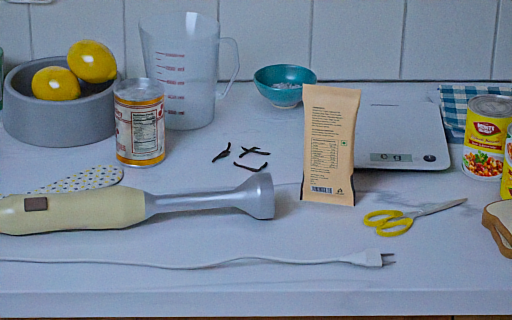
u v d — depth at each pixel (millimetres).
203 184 1883
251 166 1934
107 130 1997
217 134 2023
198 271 1682
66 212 1734
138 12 2138
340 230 1777
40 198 1726
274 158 1957
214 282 1660
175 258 1708
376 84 2195
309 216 1809
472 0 2148
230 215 1808
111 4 2130
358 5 2145
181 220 1794
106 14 2138
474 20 2164
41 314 1652
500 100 1911
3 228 1731
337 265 1700
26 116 1966
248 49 2174
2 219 1725
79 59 2002
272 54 2179
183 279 1665
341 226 1786
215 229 1774
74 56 2008
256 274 1678
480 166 1897
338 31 2165
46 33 2149
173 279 1665
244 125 2052
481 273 1688
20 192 1855
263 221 1795
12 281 1655
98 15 2138
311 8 2145
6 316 1652
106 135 1998
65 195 1746
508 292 1660
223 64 2185
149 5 2133
